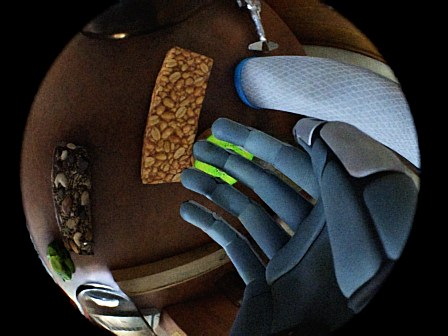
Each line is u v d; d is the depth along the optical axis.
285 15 0.211
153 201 0.142
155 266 0.158
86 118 0.075
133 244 0.139
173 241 0.175
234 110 0.165
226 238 0.087
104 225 0.110
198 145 0.094
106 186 0.105
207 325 0.199
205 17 0.090
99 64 0.061
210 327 0.193
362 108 0.061
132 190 0.124
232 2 0.088
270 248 0.069
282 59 0.104
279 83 0.113
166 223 0.160
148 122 0.105
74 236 0.070
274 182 0.088
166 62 0.089
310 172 0.065
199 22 0.091
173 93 0.104
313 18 0.156
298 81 0.097
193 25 0.090
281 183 0.086
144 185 0.130
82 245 0.079
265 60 0.118
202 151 0.093
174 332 0.181
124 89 0.088
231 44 0.126
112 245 0.120
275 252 0.066
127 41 0.065
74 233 0.072
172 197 0.155
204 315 0.235
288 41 0.178
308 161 0.069
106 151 0.097
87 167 0.074
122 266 0.133
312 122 0.052
